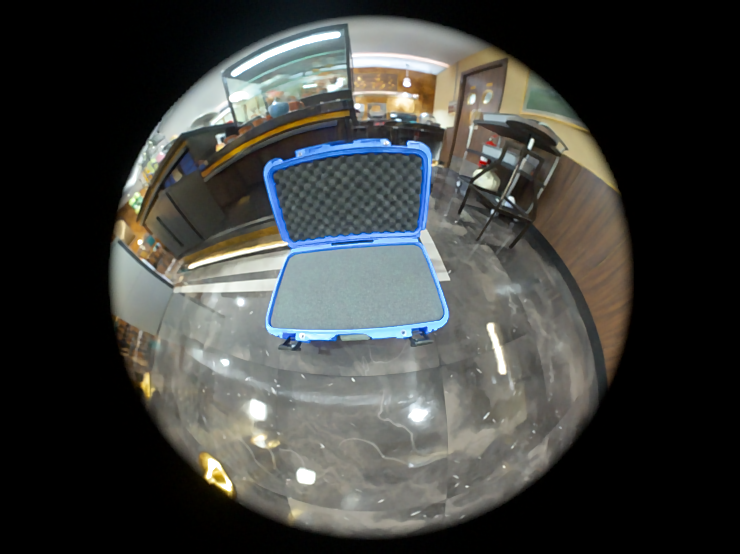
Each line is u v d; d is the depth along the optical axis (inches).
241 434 7.09
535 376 10.10
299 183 13.47
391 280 15.88
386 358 15.96
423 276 16.06
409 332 12.17
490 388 11.60
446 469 5.62
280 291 15.39
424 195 15.10
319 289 15.46
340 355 16.27
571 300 15.69
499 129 19.90
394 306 14.04
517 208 22.74
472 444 7.23
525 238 31.13
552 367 9.48
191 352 12.65
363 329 12.27
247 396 11.31
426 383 13.69
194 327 16.13
